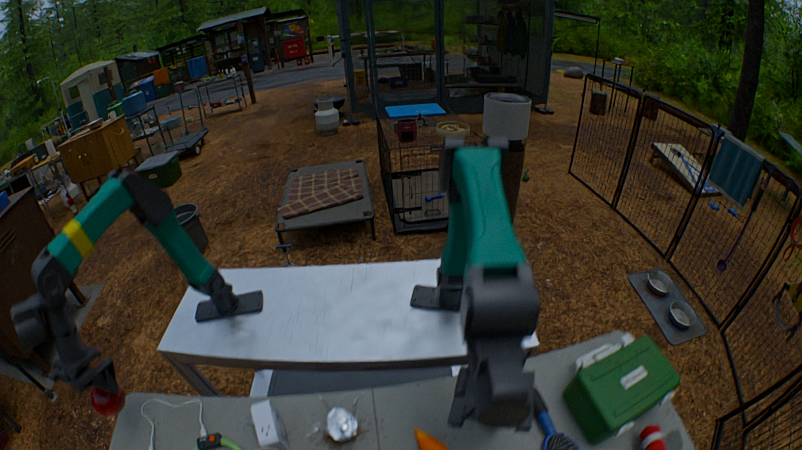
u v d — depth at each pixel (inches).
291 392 41.53
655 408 17.84
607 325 56.86
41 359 45.51
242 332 28.67
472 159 16.19
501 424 11.36
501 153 16.88
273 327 29.18
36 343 11.32
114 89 225.52
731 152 43.26
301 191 94.35
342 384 42.60
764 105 127.68
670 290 58.56
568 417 19.26
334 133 158.28
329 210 85.03
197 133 155.61
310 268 35.84
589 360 19.87
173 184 127.42
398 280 33.59
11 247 41.01
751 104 98.61
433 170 115.07
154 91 426.37
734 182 43.69
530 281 12.29
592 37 470.81
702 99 189.26
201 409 20.78
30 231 48.08
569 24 482.49
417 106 97.07
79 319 62.54
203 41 483.05
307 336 28.27
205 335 28.26
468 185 15.47
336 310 30.71
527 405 10.70
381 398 22.37
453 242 23.26
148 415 19.89
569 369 22.53
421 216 83.27
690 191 96.76
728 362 41.36
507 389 10.57
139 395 21.31
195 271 25.34
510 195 66.28
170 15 584.48
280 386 42.29
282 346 27.38
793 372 19.10
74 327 14.34
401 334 28.04
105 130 102.83
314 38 628.03
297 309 30.98
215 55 429.77
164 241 22.12
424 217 89.55
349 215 81.91
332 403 22.12
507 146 16.47
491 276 13.79
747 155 38.83
